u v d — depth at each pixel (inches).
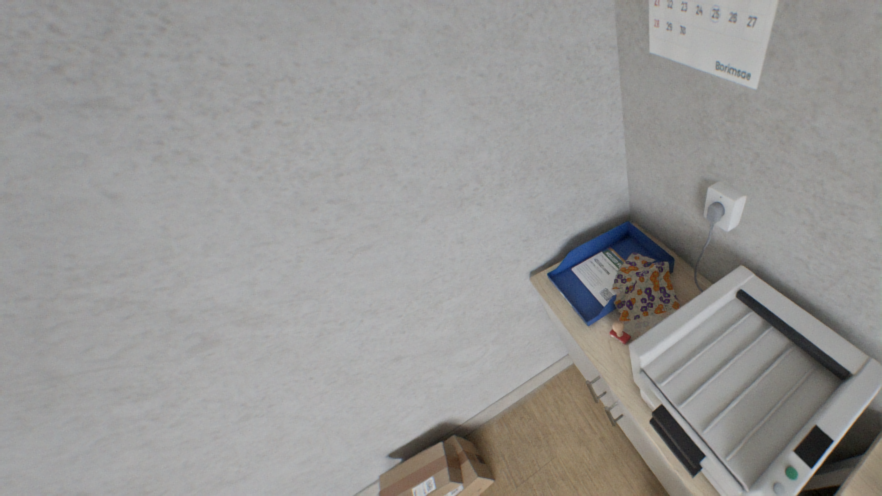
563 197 34.83
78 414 20.89
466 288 34.28
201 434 26.52
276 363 26.75
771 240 25.94
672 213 35.39
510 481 48.20
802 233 23.20
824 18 15.54
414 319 32.59
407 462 41.55
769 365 23.12
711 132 24.89
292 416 30.77
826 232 21.62
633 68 28.00
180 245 19.03
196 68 15.64
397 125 21.93
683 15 21.34
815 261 23.61
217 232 19.67
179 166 17.18
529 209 33.03
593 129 31.87
